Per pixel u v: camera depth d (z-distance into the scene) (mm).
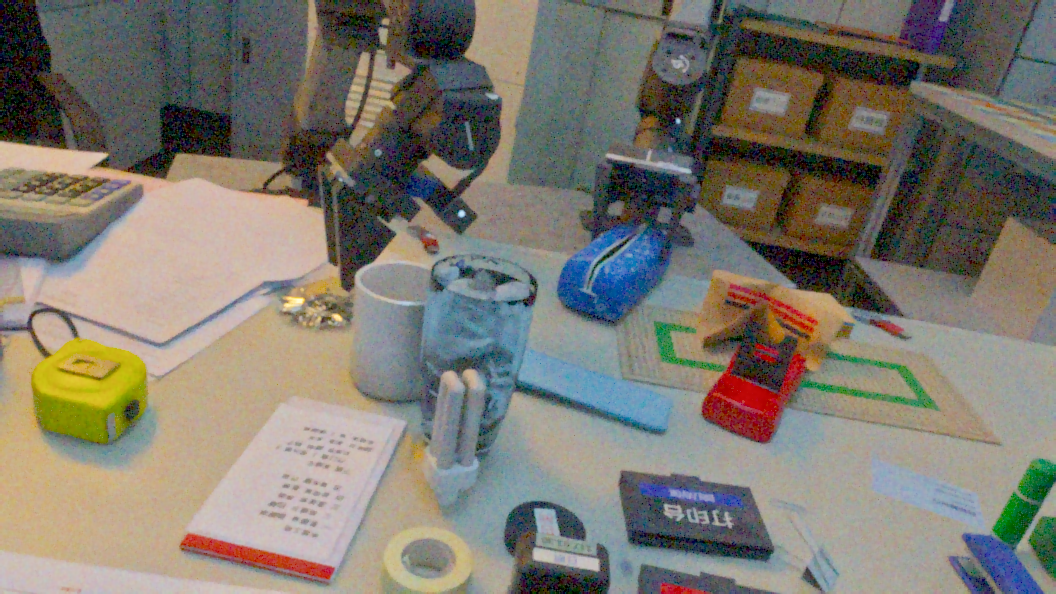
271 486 540
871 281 2715
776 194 3261
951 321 2457
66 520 490
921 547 614
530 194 1399
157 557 477
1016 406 862
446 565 499
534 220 1283
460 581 476
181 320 708
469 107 653
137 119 2820
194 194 970
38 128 1622
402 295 699
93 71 2495
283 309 764
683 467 654
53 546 471
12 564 453
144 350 667
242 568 481
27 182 856
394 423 630
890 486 681
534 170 2510
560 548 414
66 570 457
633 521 561
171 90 3594
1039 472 589
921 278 2776
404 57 678
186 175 1193
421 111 672
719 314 884
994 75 2817
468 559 494
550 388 703
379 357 642
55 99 1467
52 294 713
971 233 3015
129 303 720
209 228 896
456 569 484
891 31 3292
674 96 909
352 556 505
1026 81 2763
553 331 829
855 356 898
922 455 736
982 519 661
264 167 1284
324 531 512
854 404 796
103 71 2551
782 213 3436
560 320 855
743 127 3150
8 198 804
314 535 508
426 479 556
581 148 3162
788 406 770
